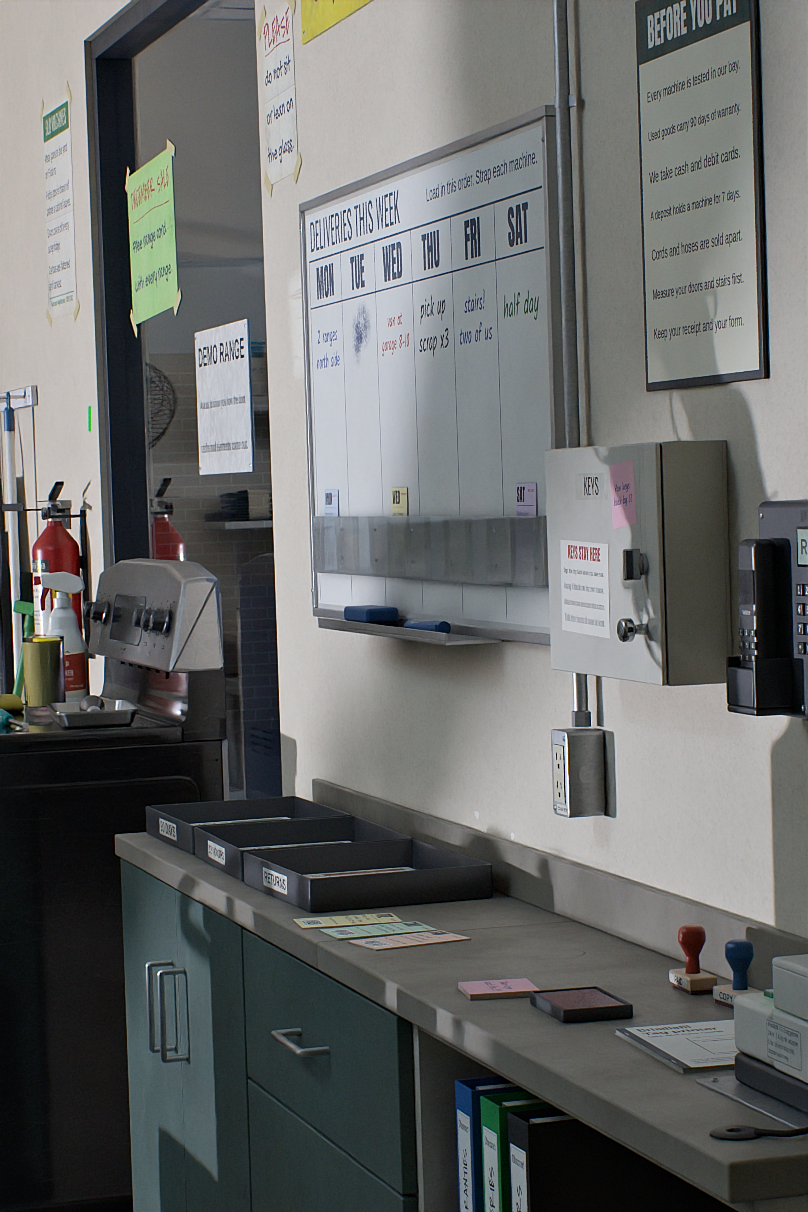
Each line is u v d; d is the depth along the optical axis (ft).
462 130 12.453
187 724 16.362
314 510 14.902
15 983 16.102
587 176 11.037
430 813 13.335
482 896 12.084
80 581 18.216
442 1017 9.568
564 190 11.064
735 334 9.714
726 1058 8.532
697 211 9.978
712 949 10.061
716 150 9.799
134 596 17.497
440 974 10.257
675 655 9.837
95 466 20.731
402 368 13.313
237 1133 12.582
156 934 14.054
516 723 12.114
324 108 14.531
